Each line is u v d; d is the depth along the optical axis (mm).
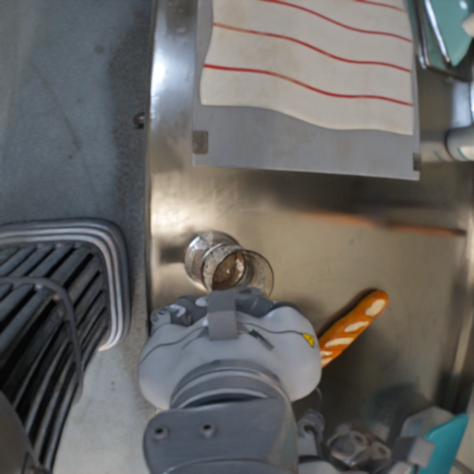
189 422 115
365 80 499
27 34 1081
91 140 1224
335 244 523
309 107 474
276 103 459
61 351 578
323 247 517
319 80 475
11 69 1085
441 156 576
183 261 455
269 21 442
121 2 1179
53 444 432
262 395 136
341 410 569
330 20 470
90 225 1132
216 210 461
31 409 378
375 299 532
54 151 1186
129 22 1203
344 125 495
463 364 646
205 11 415
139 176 1296
